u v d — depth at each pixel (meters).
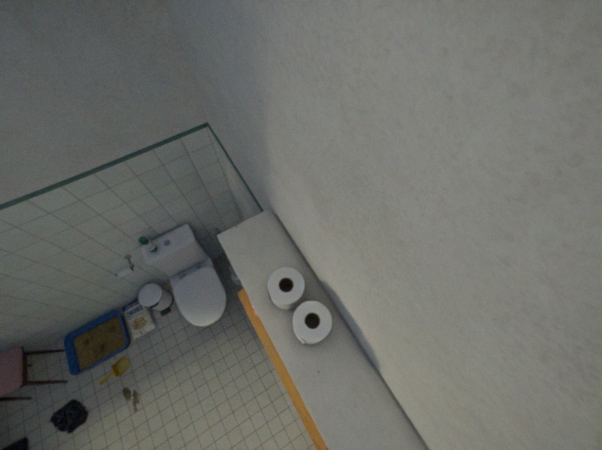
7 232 1.364
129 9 0.954
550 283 0.207
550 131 0.163
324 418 0.731
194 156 1.596
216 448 2.091
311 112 0.407
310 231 0.720
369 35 0.245
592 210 0.164
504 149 0.190
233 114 0.857
